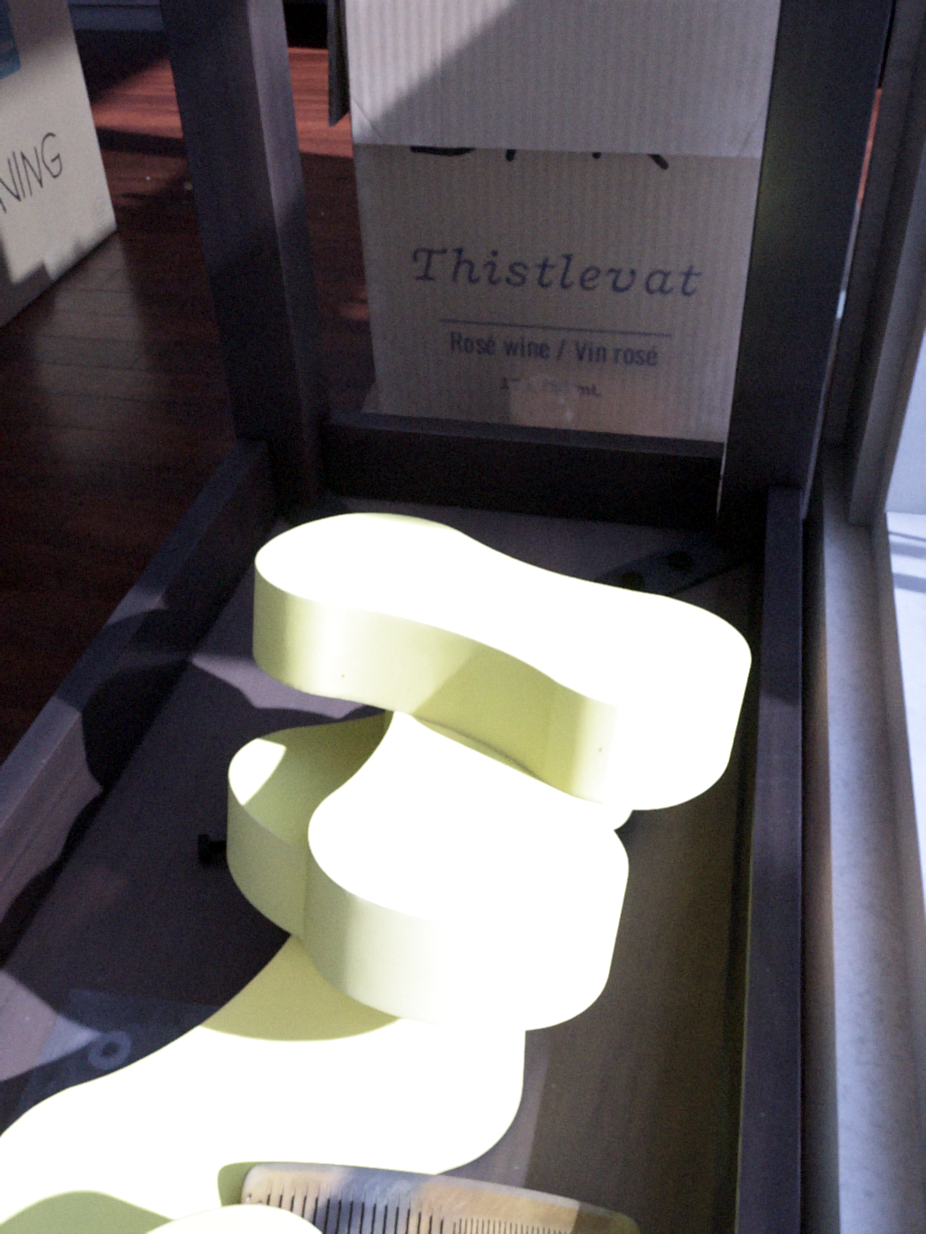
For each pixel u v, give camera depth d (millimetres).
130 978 464
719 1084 421
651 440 678
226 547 650
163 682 591
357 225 2055
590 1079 424
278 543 451
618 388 802
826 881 793
